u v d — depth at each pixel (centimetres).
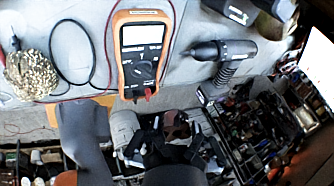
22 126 117.7
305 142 316.6
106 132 55.1
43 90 18.3
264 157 258.2
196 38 28.7
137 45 20.3
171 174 11.7
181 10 22.3
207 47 26.5
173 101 207.5
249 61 44.3
